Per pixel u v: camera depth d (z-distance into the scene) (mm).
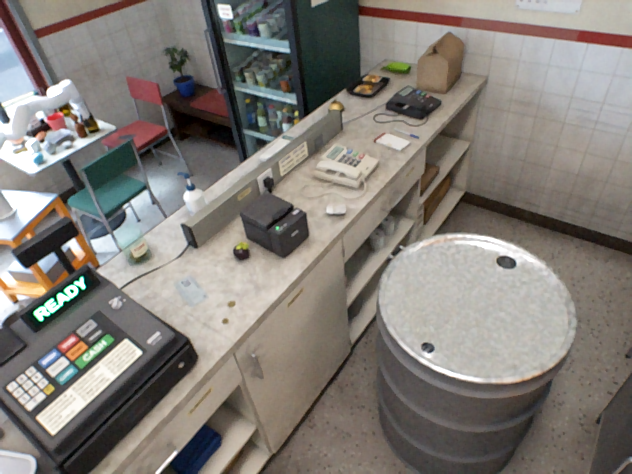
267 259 1553
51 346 1117
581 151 2462
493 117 2646
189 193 1704
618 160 2375
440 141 2828
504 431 1498
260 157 2024
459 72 2490
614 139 2323
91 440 1022
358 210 1711
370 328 2426
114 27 3410
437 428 1521
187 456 1506
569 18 2115
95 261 2927
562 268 2624
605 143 2362
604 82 2192
